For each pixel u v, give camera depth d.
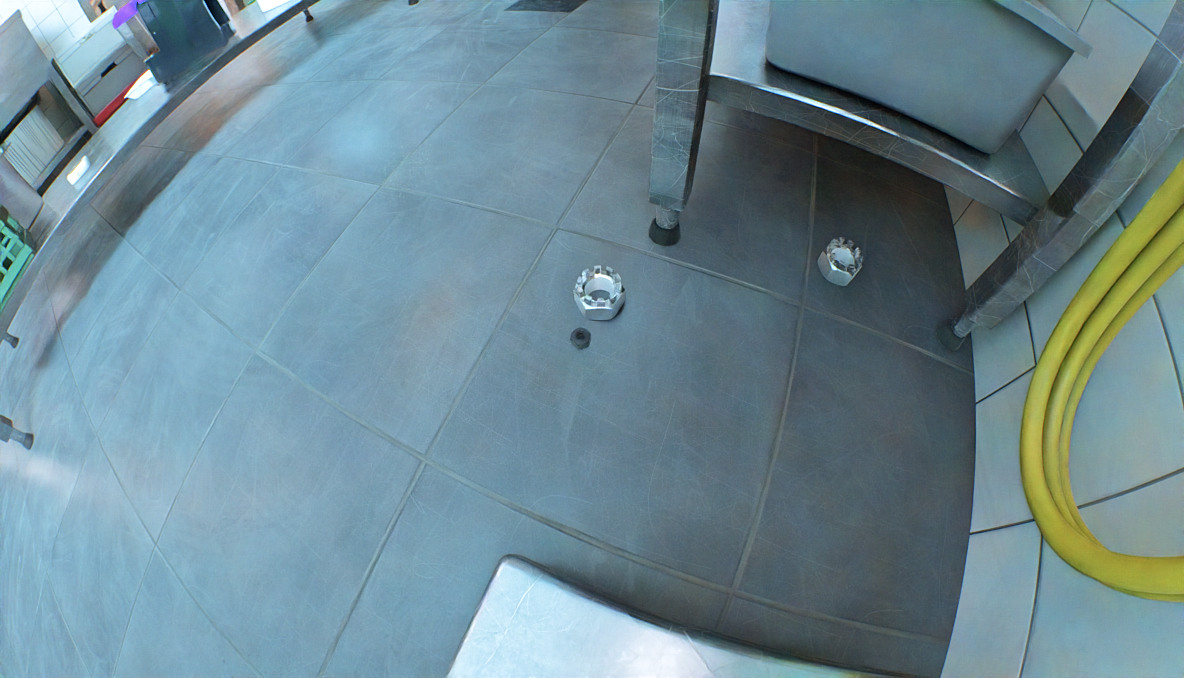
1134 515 0.102
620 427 0.374
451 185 0.553
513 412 0.387
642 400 0.385
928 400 0.355
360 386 0.410
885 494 0.316
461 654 0.209
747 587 0.295
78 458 0.366
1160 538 0.073
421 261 0.487
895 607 0.263
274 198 0.596
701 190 0.516
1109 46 0.134
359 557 0.323
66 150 0.919
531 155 0.572
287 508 0.345
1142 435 0.115
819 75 0.295
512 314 0.441
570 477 0.354
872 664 0.241
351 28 1.038
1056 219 0.204
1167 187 0.074
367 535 0.333
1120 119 0.117
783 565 0.300
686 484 0.344
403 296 0.463
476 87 0.696
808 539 0.308
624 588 0.305
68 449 0.373
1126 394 0.139
